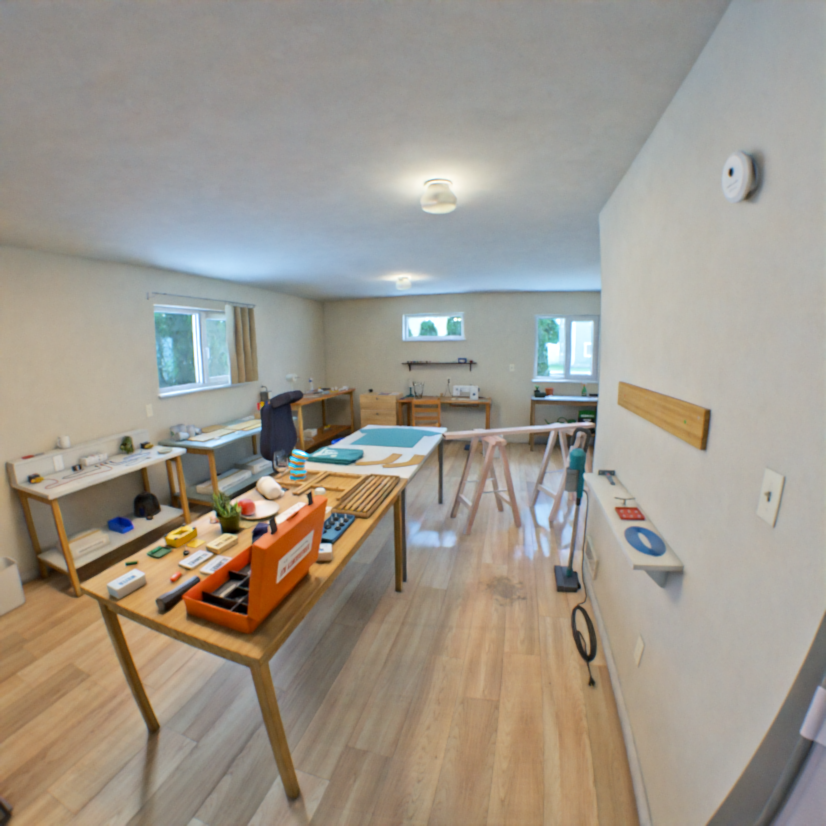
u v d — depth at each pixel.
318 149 1.444
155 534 3.023
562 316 5.632
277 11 0.694
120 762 1.053
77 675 1.435
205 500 3.348
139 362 3.147
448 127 1.296
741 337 0.775
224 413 4.314
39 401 2.270
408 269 4.052
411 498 3.918
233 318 4.132
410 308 6.195
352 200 2.051
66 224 1.828
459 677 1.623
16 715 1.114
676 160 1.020
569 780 1.052
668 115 1.009
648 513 1.380
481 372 6.050
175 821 0.878
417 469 2.515
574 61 0.866
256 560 0.893
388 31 0.795
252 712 1.401
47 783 0.874
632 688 1.246
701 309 0.979
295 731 1.323
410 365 6.356
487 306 5.850
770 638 0.565
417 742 1.282
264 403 4.938
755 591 0.650
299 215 2.248
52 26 0.554
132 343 3.060
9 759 0.906
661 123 1.077
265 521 1.691
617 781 1.008
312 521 1.133
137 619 1.003
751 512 0.711
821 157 0.428
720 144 0.748
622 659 1.426
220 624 0.983
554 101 1.079
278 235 2.633
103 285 2.721
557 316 5.654
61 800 0.830
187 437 3.430
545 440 5.926
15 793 0.786
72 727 1.148
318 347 6.517
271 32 0.765
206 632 0.948
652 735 0.976
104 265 2.705
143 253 2.692
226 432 3.675
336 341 6.653
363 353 6.550
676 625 1.002
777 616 0.560
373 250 3.211
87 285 2.579
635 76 0.883
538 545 2.847
